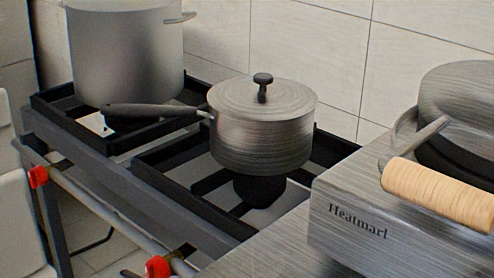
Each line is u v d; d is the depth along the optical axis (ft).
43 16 5.813
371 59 3.256
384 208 1.473
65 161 3.397
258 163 2.712
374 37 3.188
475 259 1.314
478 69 1.731
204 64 4.262
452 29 2.853
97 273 5.586
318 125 3.715
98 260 5.771
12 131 4.407
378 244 1.504
